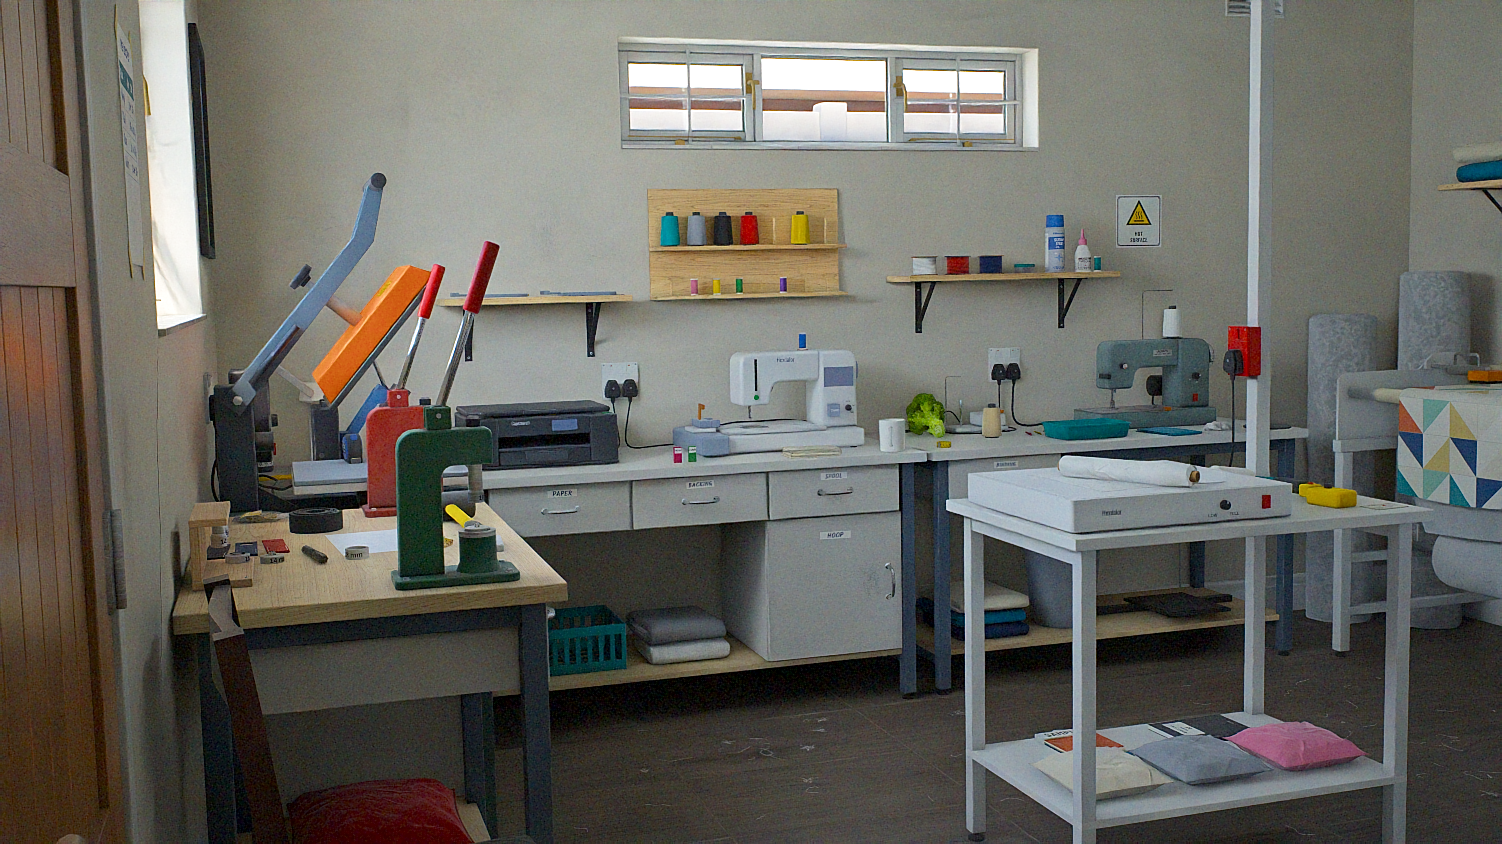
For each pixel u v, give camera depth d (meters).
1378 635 5.287
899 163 5.071
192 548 2.297
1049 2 5.193
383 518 2.996
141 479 1.836
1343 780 3.167
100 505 1.433
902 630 4.602
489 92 4.632
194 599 2.243
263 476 4.204
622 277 4.810
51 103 1.308
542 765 2.352
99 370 1.456
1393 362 5.771
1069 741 3.438
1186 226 5.437
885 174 5.059
